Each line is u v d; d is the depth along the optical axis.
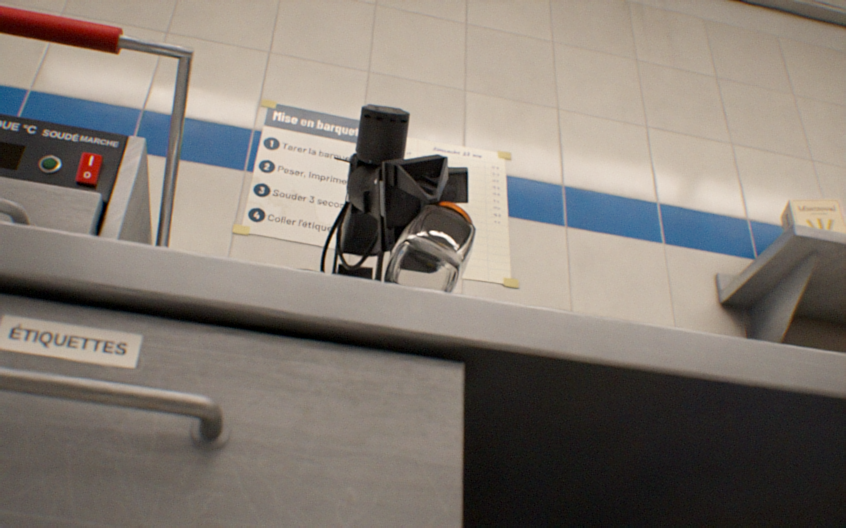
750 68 1.950
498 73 1.751
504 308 0.605
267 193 1.461
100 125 1.463
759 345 0.637
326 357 0.574
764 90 1.918
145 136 1.471
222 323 0.578
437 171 0.945
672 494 0.844
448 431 0.564
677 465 0.771
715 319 1.530
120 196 0.840
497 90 1.724
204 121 1.517
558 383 0.632
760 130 1.840
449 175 1.038
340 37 1.707
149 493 0.500
